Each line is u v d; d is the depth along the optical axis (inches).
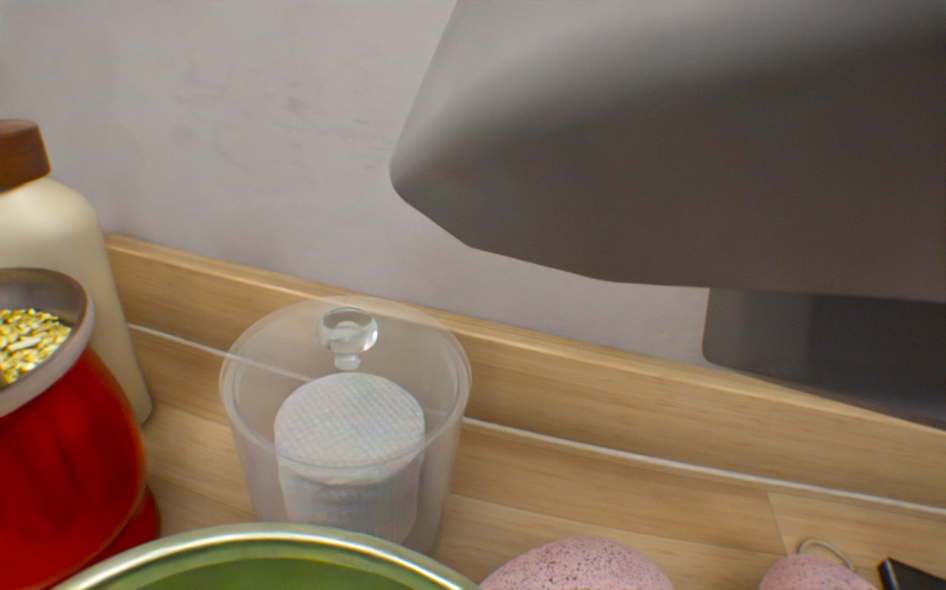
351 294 9.96
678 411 9.35
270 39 7.96
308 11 7.61
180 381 10.10
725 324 3.57
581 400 9.66
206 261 10.26
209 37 8.11
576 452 10.11
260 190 9.54
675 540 8.39
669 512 8.95
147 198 10.22
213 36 8.09
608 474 9.67
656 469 9.91
